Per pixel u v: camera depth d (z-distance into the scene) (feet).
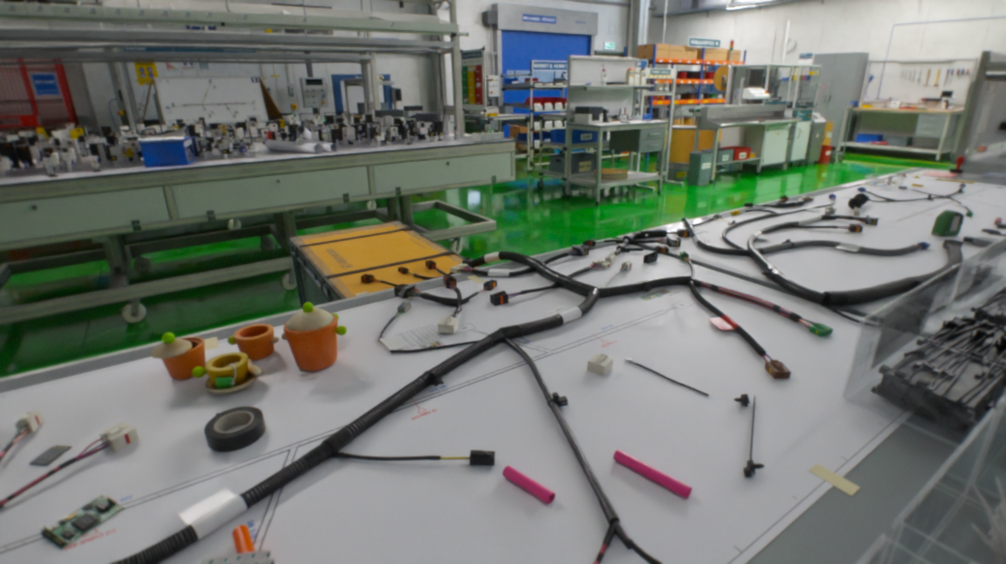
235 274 10.816
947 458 1.806
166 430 2.005
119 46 10.276
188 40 11.270
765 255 4.006
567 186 20.703
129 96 23.866
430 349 2.608
